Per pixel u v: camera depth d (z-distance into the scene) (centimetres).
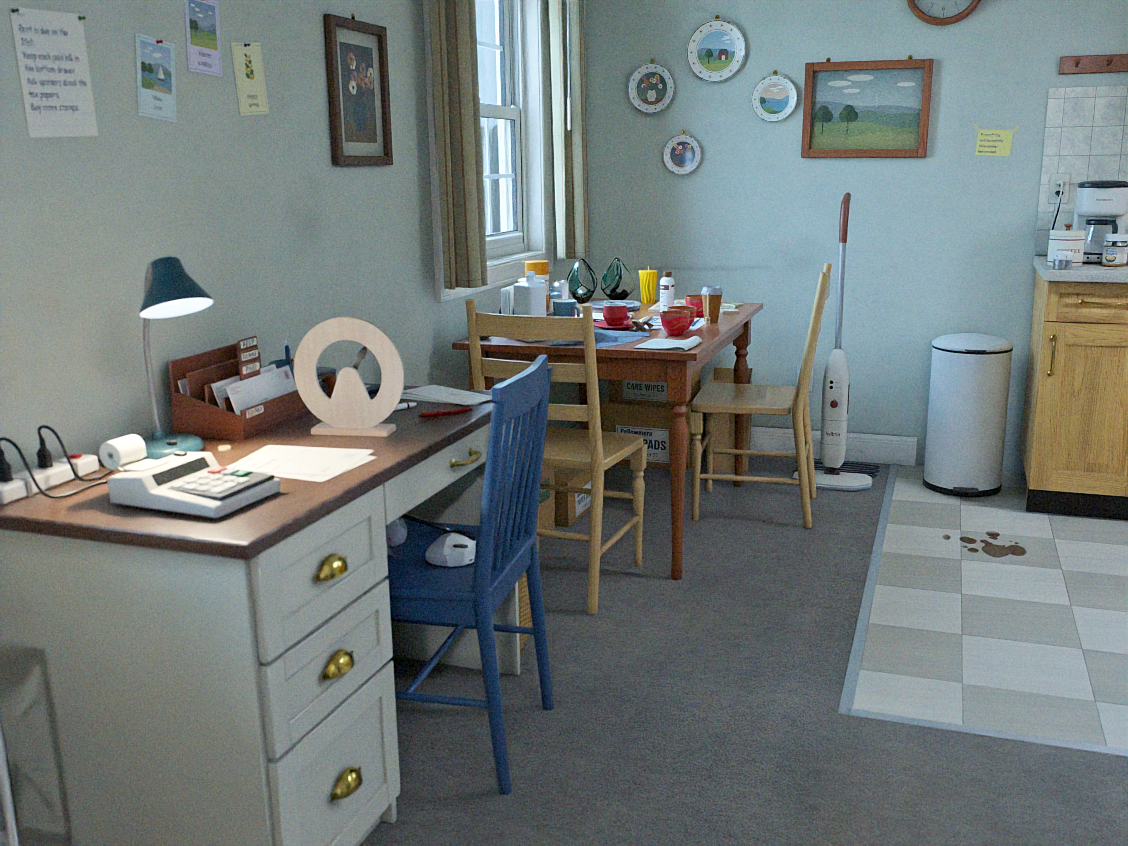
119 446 183.1
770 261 467.9
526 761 240.6
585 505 408.8
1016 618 311.1
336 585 188.0
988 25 419.0
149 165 221.6
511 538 241.7
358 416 226.5
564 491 359.2
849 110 442.4
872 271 454.6
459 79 326.3
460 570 230.3
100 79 207.5
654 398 466.0
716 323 376.0
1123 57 405.0
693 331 359.2
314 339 224.0
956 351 412.0
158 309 195.8
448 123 326.8
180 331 234.0
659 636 302.8
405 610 223.5
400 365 222.2
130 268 218.4
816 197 455.3
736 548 370.4
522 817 220.1
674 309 358.0
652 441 467.0
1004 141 426.3
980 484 421.0
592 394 303.4
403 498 209.5
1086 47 409.7
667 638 301.5
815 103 446.1
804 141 449.3
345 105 289.5
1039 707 260.8
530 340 341.8
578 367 303.5
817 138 449.0
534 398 226.8
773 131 455.0
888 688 271.2
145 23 217.9
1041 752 241.1
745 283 473.7
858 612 316.8
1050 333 381.4
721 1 449.9
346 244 296.0
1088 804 221.5
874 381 464.8
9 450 192.9
